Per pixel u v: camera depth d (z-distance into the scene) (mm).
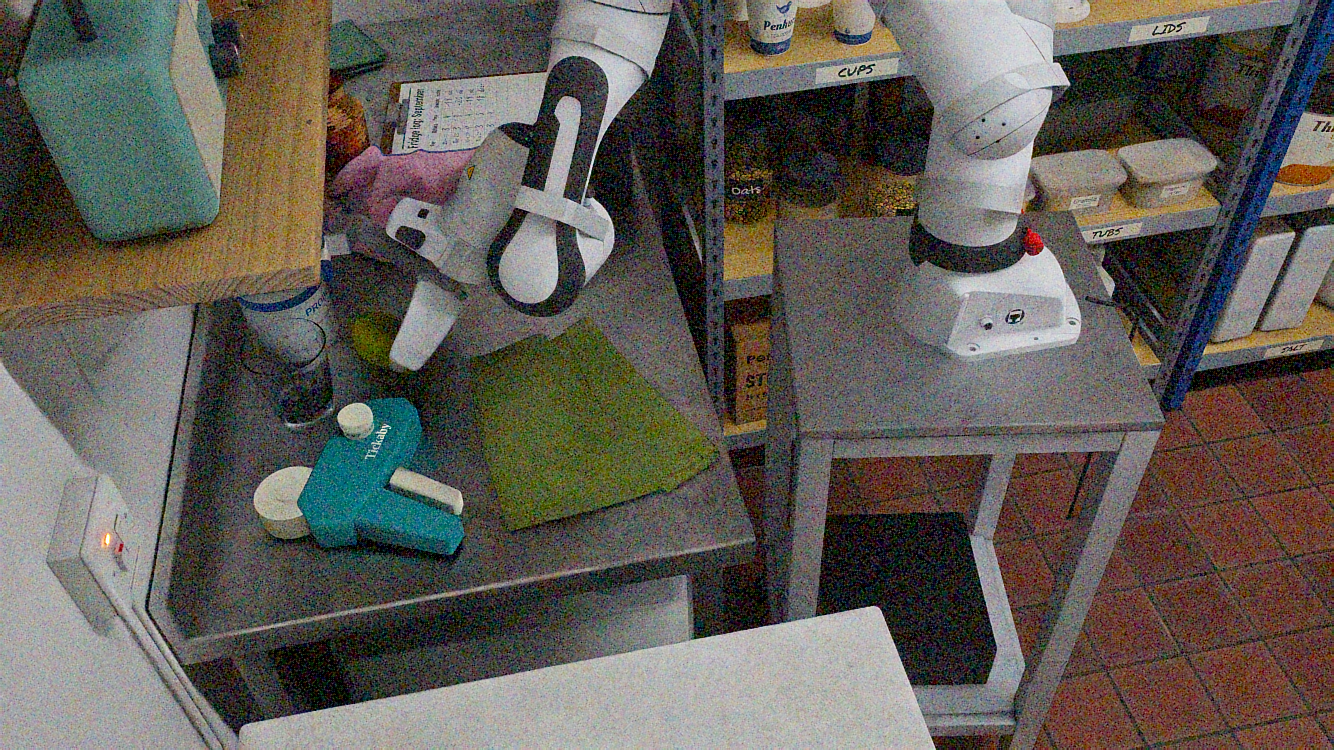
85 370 982
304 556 1139
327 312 1341
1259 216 2079
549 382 1289
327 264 1451
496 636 1341
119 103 756
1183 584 2122
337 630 1104
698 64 1701
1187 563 2155
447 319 1206
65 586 879
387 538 1127
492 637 1341
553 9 1984
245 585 1116
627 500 1175
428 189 1570
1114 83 2165
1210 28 1770
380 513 1127
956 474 2336
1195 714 1932
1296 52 1834
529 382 1296
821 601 1748
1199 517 2233
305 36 1073
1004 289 1276
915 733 1006
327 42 1079
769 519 1919
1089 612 2085
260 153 928
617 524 1153
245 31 1085
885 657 1062
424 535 1108
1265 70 1872
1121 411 1243
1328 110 1985
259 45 1064
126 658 980
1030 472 2332
